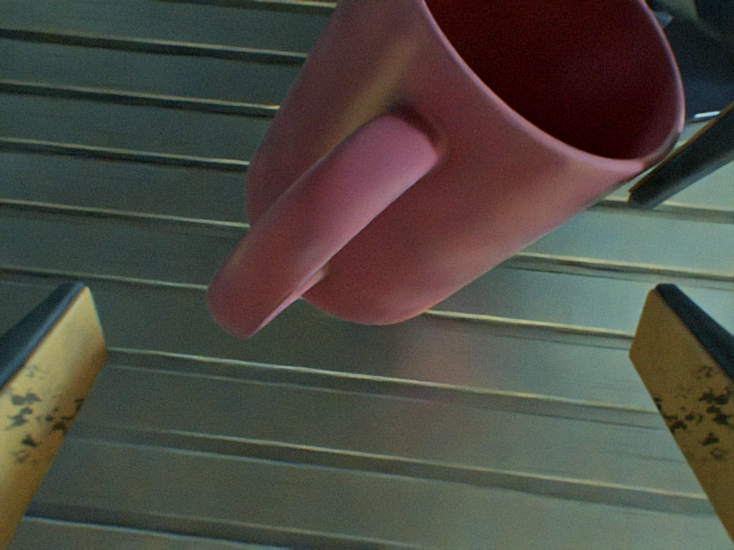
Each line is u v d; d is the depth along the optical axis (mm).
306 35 397
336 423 322
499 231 137
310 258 107
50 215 374
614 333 336
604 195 132
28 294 347
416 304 179
